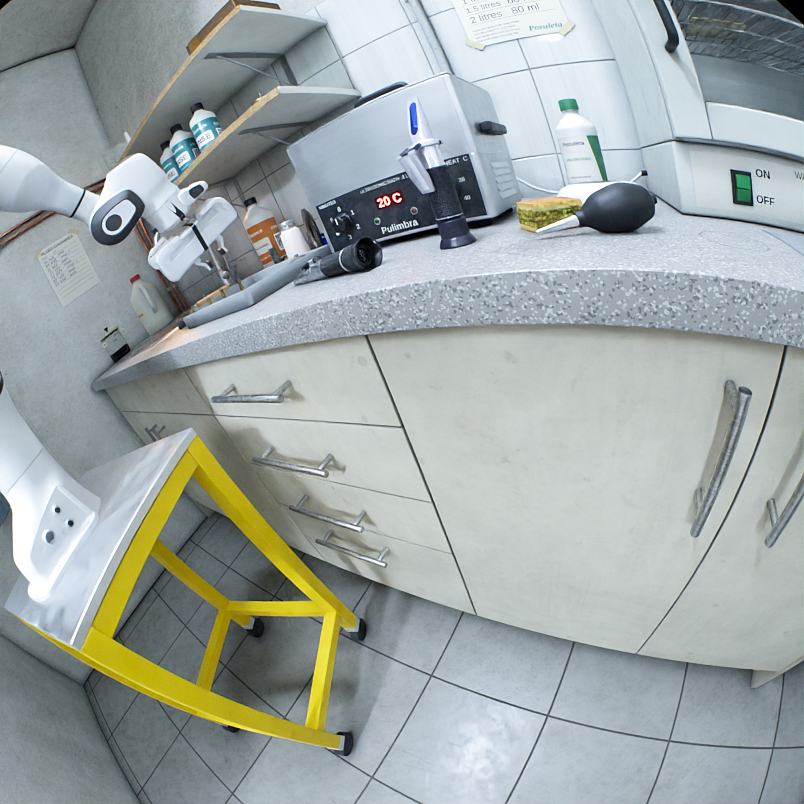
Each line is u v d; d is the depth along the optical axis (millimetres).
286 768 729
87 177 849
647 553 374
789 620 281
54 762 475
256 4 288
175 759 778
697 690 533
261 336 384
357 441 515
